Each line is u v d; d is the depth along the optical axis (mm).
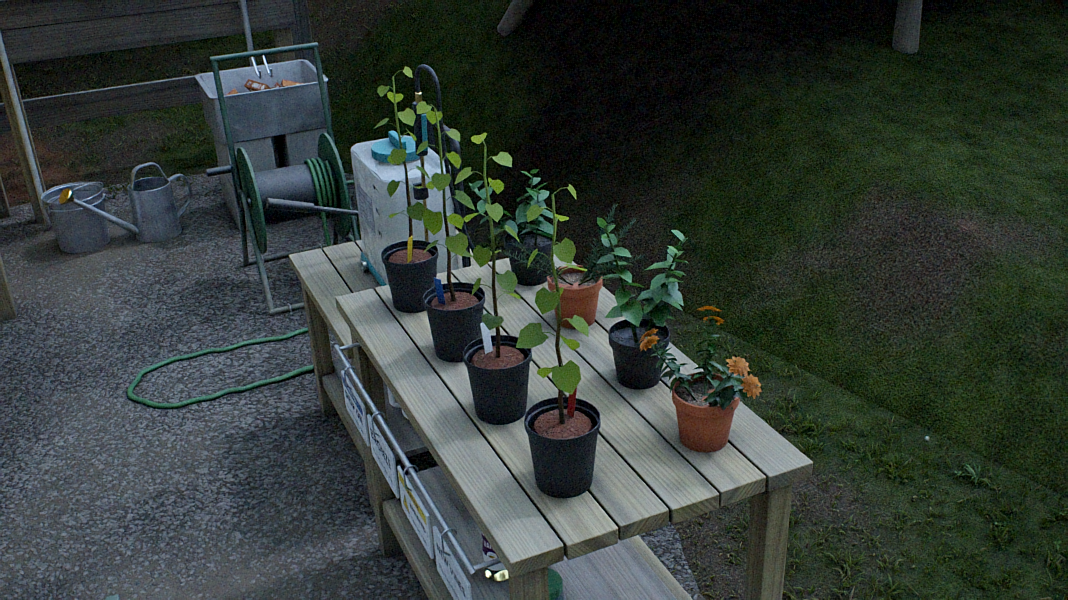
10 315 3929
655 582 2294
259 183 3865
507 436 1892
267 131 4457
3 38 4382
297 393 3403
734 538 2712
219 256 4370
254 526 2818
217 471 3043
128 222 4732
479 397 1908
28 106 5016
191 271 4251
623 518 1679
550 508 1708
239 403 3362
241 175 3993
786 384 3353
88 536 2806
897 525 2726
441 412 1969
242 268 4259
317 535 2776
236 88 4724
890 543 2675
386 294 2409
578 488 1726
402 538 2485
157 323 3865
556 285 1591
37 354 3691
